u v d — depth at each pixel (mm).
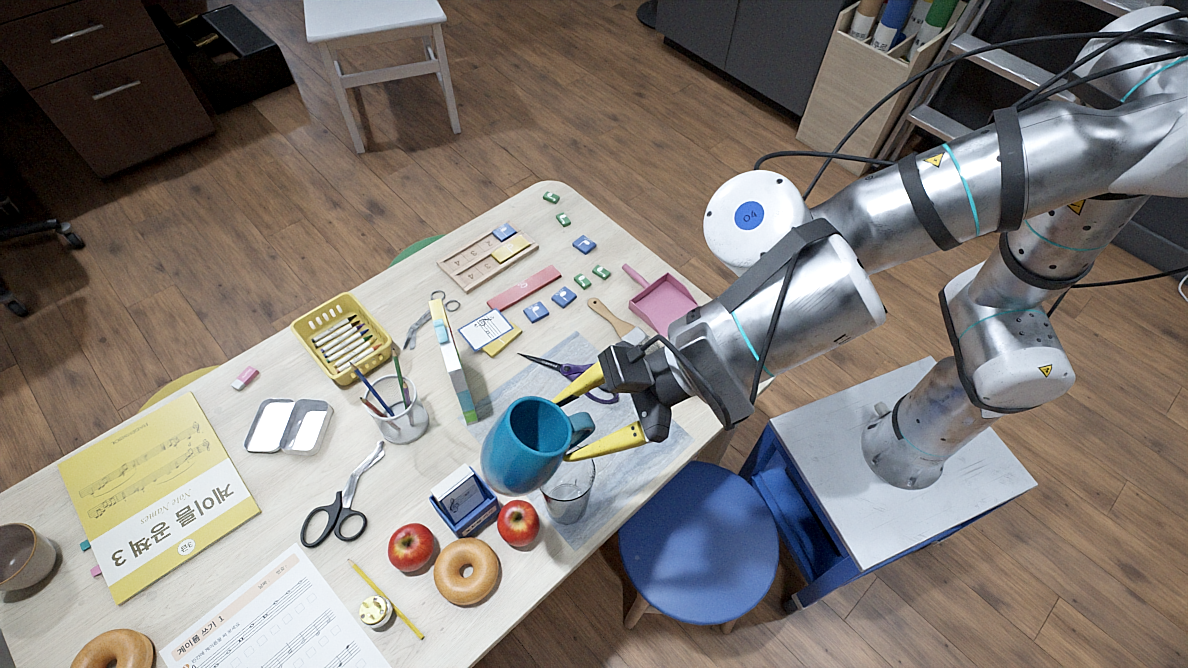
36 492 963
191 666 839
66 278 1888
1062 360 825
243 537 938
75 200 2072
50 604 875
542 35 2754
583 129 2396
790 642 1400
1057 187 576
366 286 1217
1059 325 1950
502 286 1232
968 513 1136
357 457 1017
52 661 836
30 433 1603
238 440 1025
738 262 593
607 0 2947
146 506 950
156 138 2103
